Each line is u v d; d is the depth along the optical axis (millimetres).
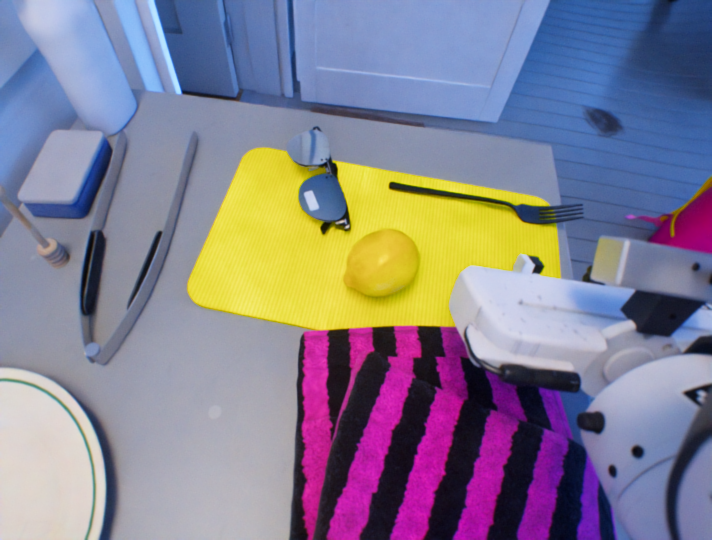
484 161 497
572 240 1352
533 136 1591
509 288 267
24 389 323
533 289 270
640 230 1389
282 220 434
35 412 318
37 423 317
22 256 402
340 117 523
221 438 330
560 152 1555
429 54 1399
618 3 2189
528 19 1246
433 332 372
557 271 419
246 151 486
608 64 1882
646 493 169
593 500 298
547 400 342
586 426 201
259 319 381
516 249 430
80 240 415
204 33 1390
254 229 427
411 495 287
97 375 349
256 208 440
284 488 314
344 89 1542
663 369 191
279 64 1531
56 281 391
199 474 316
